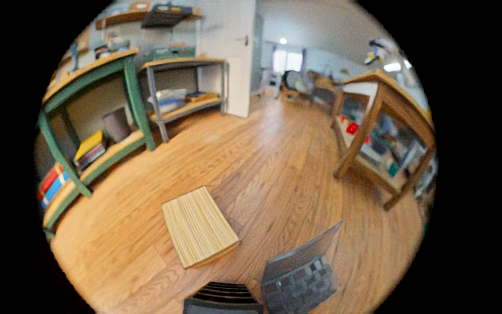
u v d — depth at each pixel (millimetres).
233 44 956
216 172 789
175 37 839
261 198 650
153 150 945
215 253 322
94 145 488
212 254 319
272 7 924
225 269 375
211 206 456
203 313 97
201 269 366
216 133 1181
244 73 1144
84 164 442
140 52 667
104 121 528
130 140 735
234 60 1099
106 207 483
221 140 1083
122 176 703
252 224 538
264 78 2495
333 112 2171
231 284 322
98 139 537
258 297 276
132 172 745
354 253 325
